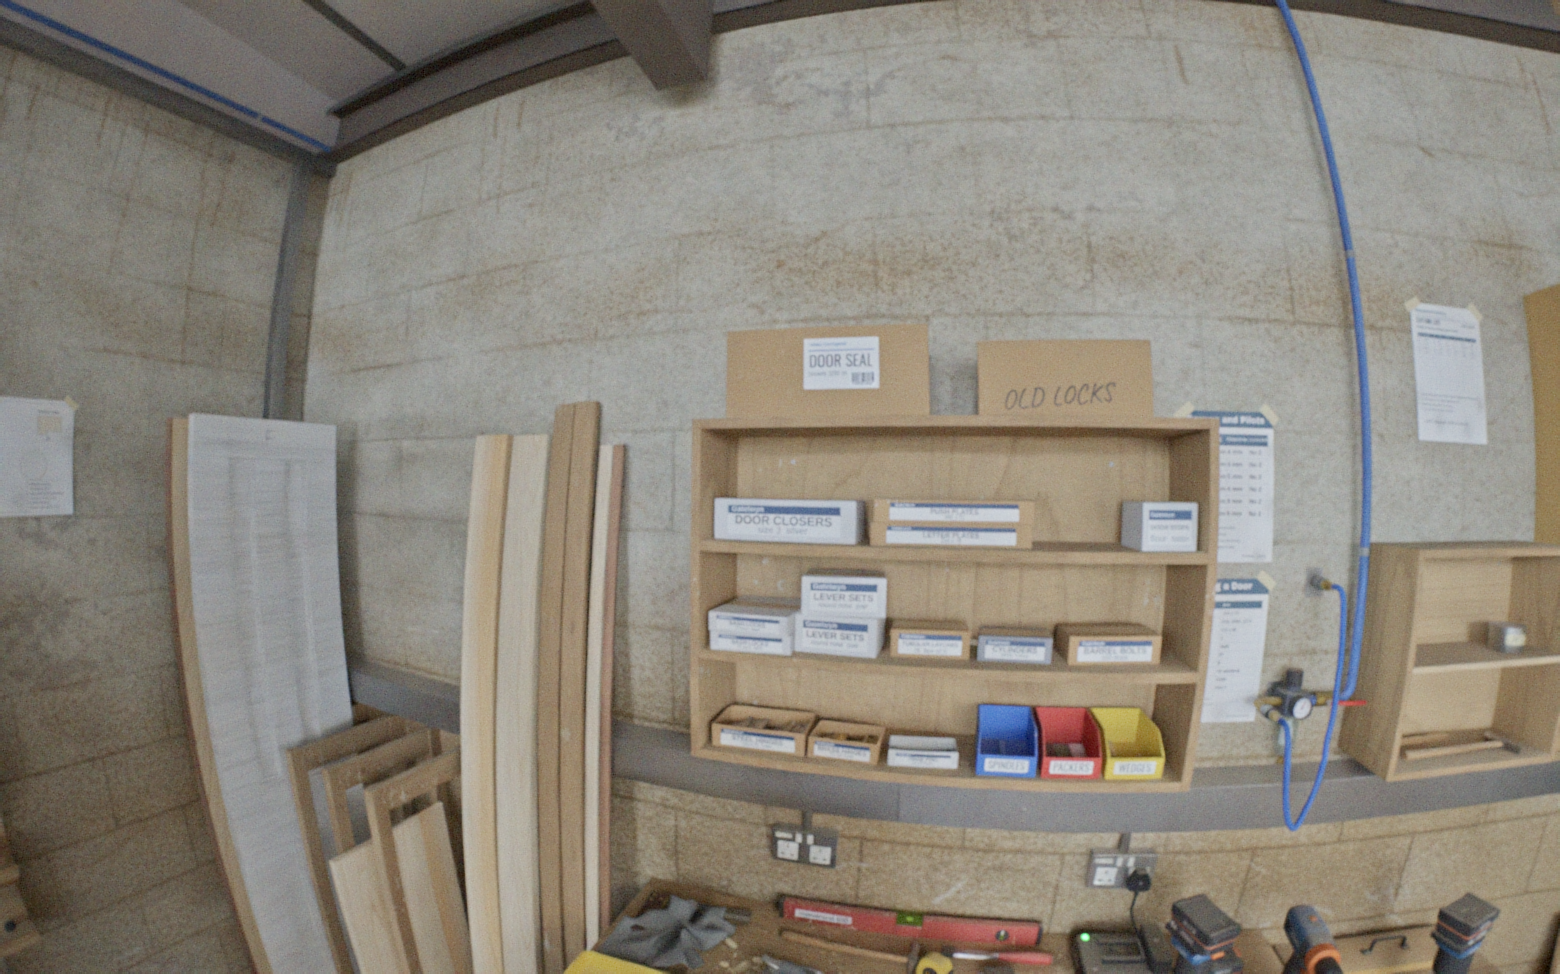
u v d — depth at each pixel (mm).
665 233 1395
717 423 1117
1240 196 998
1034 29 1123
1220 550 1026
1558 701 610
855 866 1251
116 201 1119
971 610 1178
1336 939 855
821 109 1279
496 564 1440
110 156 1072
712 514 1188
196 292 1415
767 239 1318
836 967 1074
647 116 1416
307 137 1631
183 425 1264
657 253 1401
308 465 1516
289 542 1458
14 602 919
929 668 1000
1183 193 1040
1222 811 924
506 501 1473
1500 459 796
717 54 1359
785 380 1088
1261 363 998
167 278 1316
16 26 712
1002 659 1013
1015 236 1155
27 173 864
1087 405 935
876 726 1234
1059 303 1131
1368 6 809
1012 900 1140
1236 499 1017
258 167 1551
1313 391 961
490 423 1549
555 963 1286
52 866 888
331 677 1549
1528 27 636
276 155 1595
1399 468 892
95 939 937
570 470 1407
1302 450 971
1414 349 872
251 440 1337
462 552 1580
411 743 1489
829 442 1268
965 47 1174
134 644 1241
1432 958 686
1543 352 718
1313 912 699
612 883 1445
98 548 1156
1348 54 877
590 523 1390
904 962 1076
